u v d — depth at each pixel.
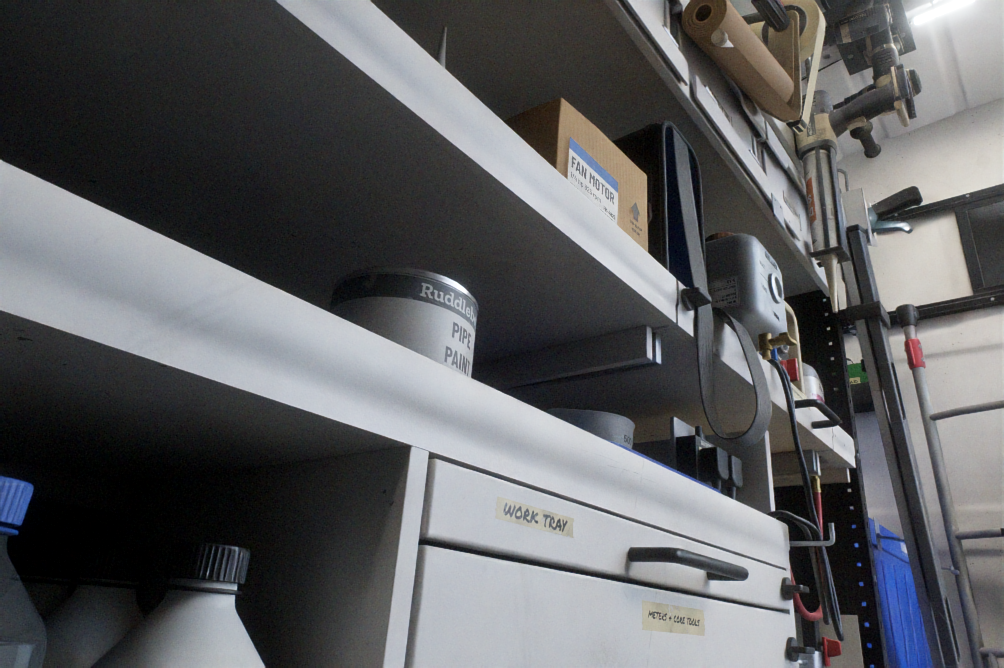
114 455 0.478
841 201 1.375
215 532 0.484
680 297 0.734
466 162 0.493
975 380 2.005
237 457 0.454
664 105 0.951
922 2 1.888
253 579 0.436
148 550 0.536
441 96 0.471
